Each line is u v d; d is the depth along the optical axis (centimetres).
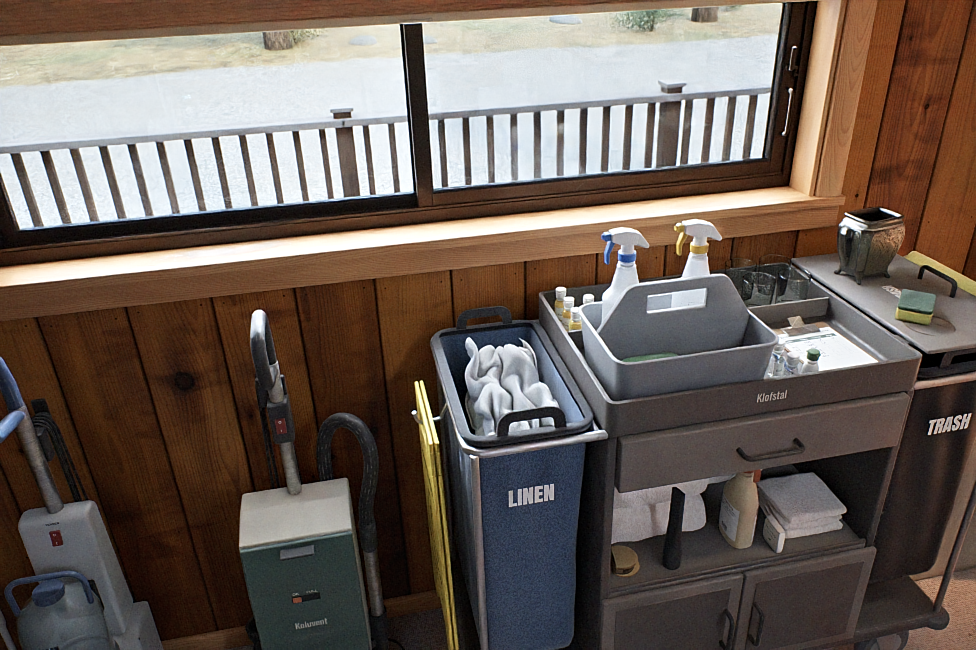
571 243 176.7
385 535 206.0
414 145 170.1
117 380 169.3
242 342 171.6
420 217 177.1
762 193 189.2
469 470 142.5
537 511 146.9
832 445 148.4
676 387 139.6
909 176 189.8
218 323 168.5
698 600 160.5
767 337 143.8
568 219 176.8
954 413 159.8
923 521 173.5
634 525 165.5
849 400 146.4
